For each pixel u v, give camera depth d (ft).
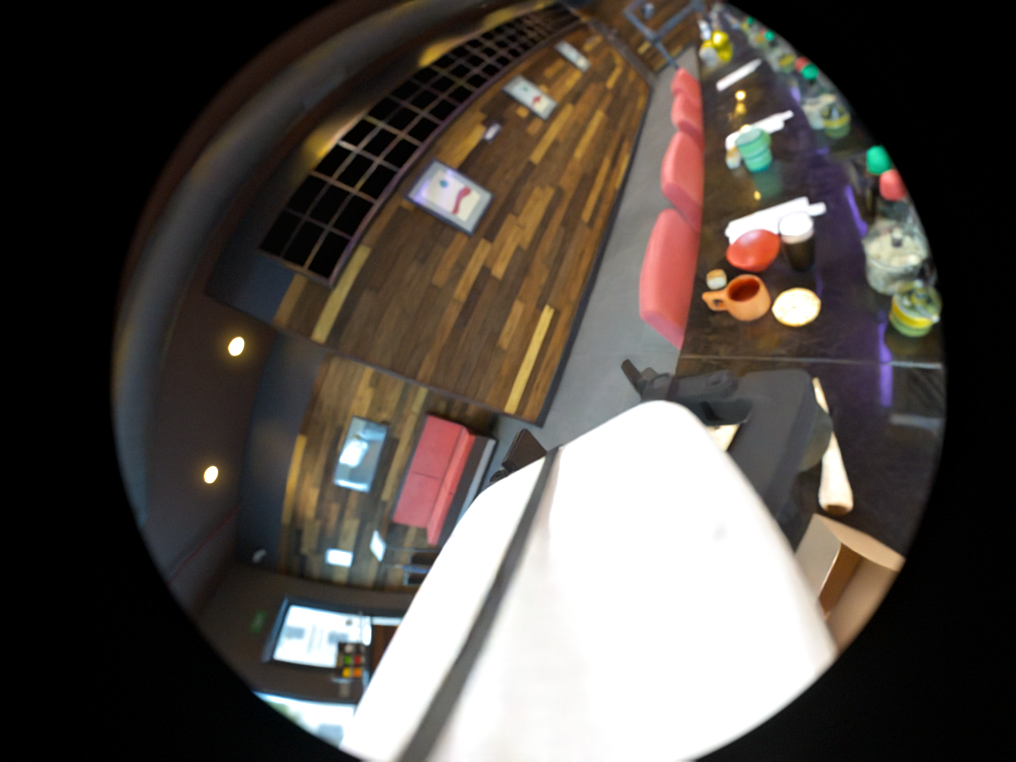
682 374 1.661
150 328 1.268
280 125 1.885
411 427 8.714
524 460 0.437
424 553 9.159
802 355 0.958
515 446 0.454
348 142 3.605
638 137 8.576
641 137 8.619
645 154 7.717
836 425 0.712
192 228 1.464
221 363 3.830
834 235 0.824
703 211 1.914
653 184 6.553
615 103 7.841
